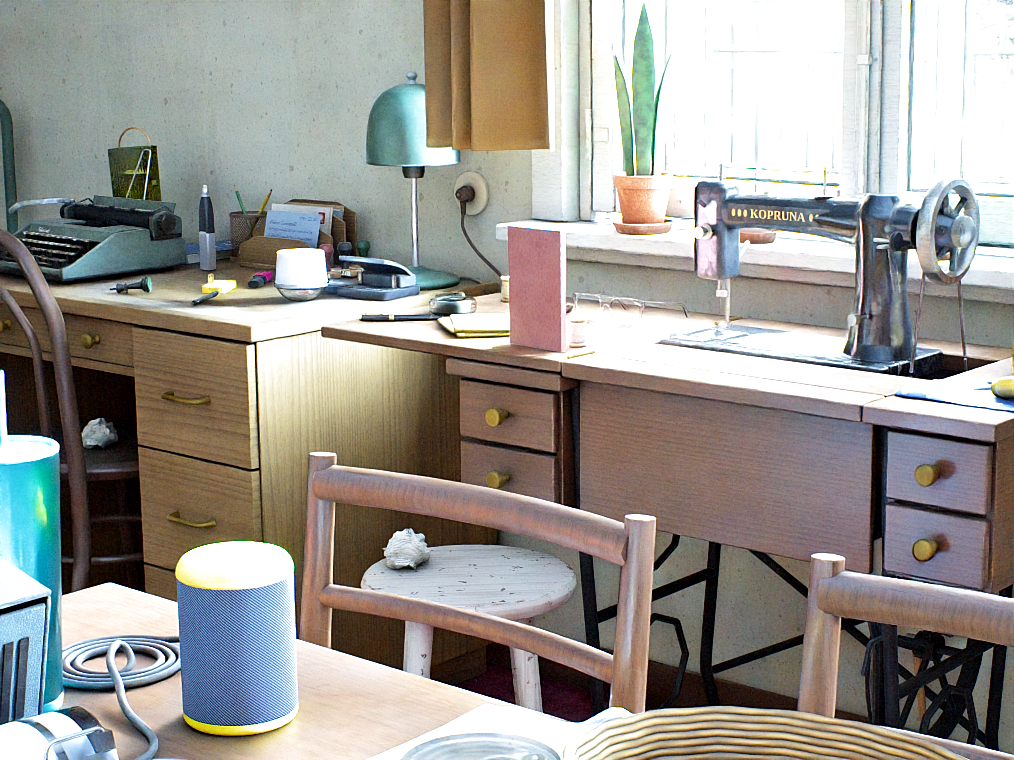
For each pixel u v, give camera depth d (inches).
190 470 127.90
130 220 147.71
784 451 99.57
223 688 52.99
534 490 110.28
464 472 113.76
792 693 128.93
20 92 176.18
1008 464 92.18
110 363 133.61
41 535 53.62
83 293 136.65
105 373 154.60
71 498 133.88
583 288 135.53
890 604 51.58
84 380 153.08
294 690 54.37
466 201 140.40
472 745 40.99
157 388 128.90
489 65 124.58
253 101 155.32
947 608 50.72
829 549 98.65
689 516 104.34
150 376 129.20
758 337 111.83
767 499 100.75
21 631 49.07
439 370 136.22
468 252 142.27
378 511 133.13
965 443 91.52
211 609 52.60
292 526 126.97
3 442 53.90
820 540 98.94
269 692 53.38
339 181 150.15
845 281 120.47
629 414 106.01
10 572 50.01
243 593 52.52
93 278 144.16
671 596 134.56
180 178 162.88
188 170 162.03
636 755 46.22
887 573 96.27
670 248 125.18
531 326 110.86
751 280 126.01
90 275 141.76
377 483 64.34
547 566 111.13
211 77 158.27
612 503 107.80
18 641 49.11
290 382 125.29
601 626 139.29
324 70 149.36
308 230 146.15
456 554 113.76
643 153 127.05
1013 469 92.67
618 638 57.48
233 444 124.52
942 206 101.61
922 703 110.03
